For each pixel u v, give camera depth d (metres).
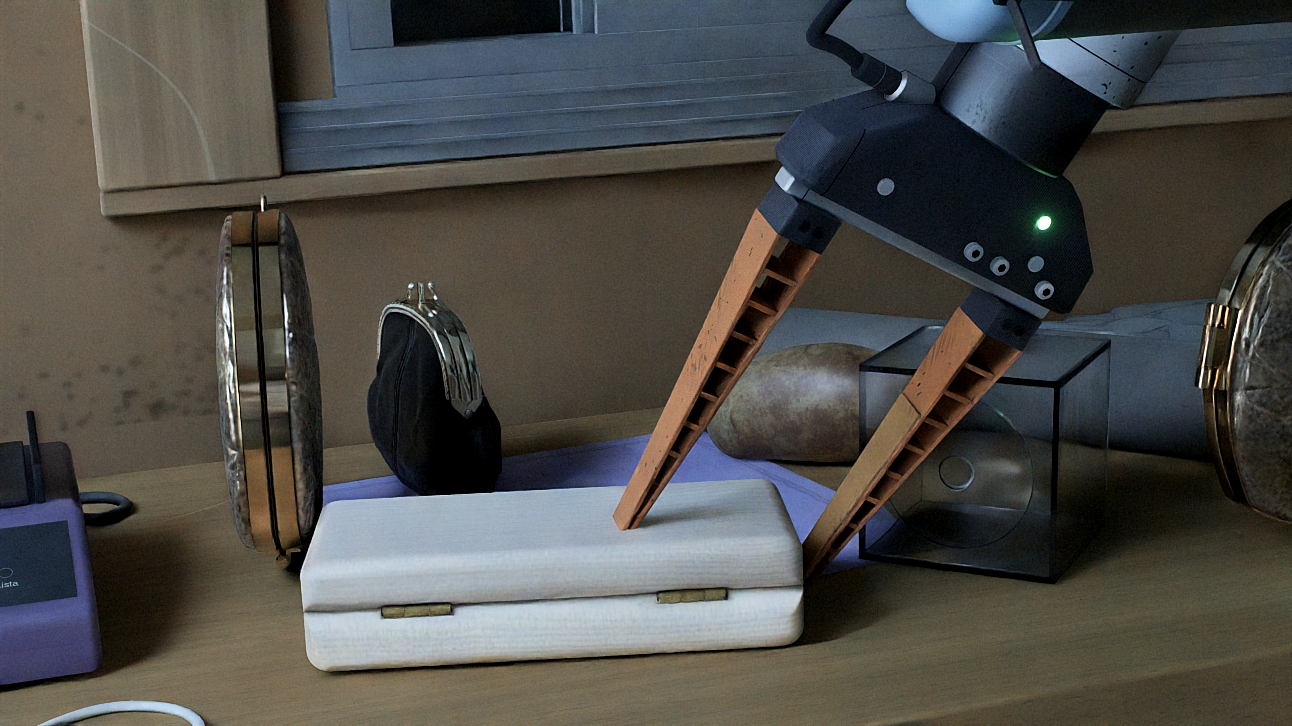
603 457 0.925
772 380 0.879
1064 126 0.622
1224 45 1.115
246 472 0.718
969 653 0.660
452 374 0.830
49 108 0.929
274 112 0.949
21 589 0.673
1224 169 1.139
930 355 0.692
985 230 0.646
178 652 0.696
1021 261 0.656
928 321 0.950
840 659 0.660
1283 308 0.734
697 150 1.023
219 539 0.827
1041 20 0.485
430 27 1.136
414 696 0.645
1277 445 0.744
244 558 0.800
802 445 0.881
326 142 0.969
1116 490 0.838
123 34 0.920
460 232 1.003
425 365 0.846
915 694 0.627
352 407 1.002
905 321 0.955
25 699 0.658
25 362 0.947
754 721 0.612
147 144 0.933
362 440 1.007
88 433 0.963
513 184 1.007
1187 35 1.110
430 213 0.996
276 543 0.747
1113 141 1.112
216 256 0.966
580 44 1.000
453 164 0.985
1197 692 0.643
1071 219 0.654
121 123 0.928
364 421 1.006
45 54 0.923
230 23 0.935
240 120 0.945
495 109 0.992
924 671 0.646
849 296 1.079
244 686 0.660
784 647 0.673
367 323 0.996
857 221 0.642
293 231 0.752
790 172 0.627
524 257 1.016
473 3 1.141
